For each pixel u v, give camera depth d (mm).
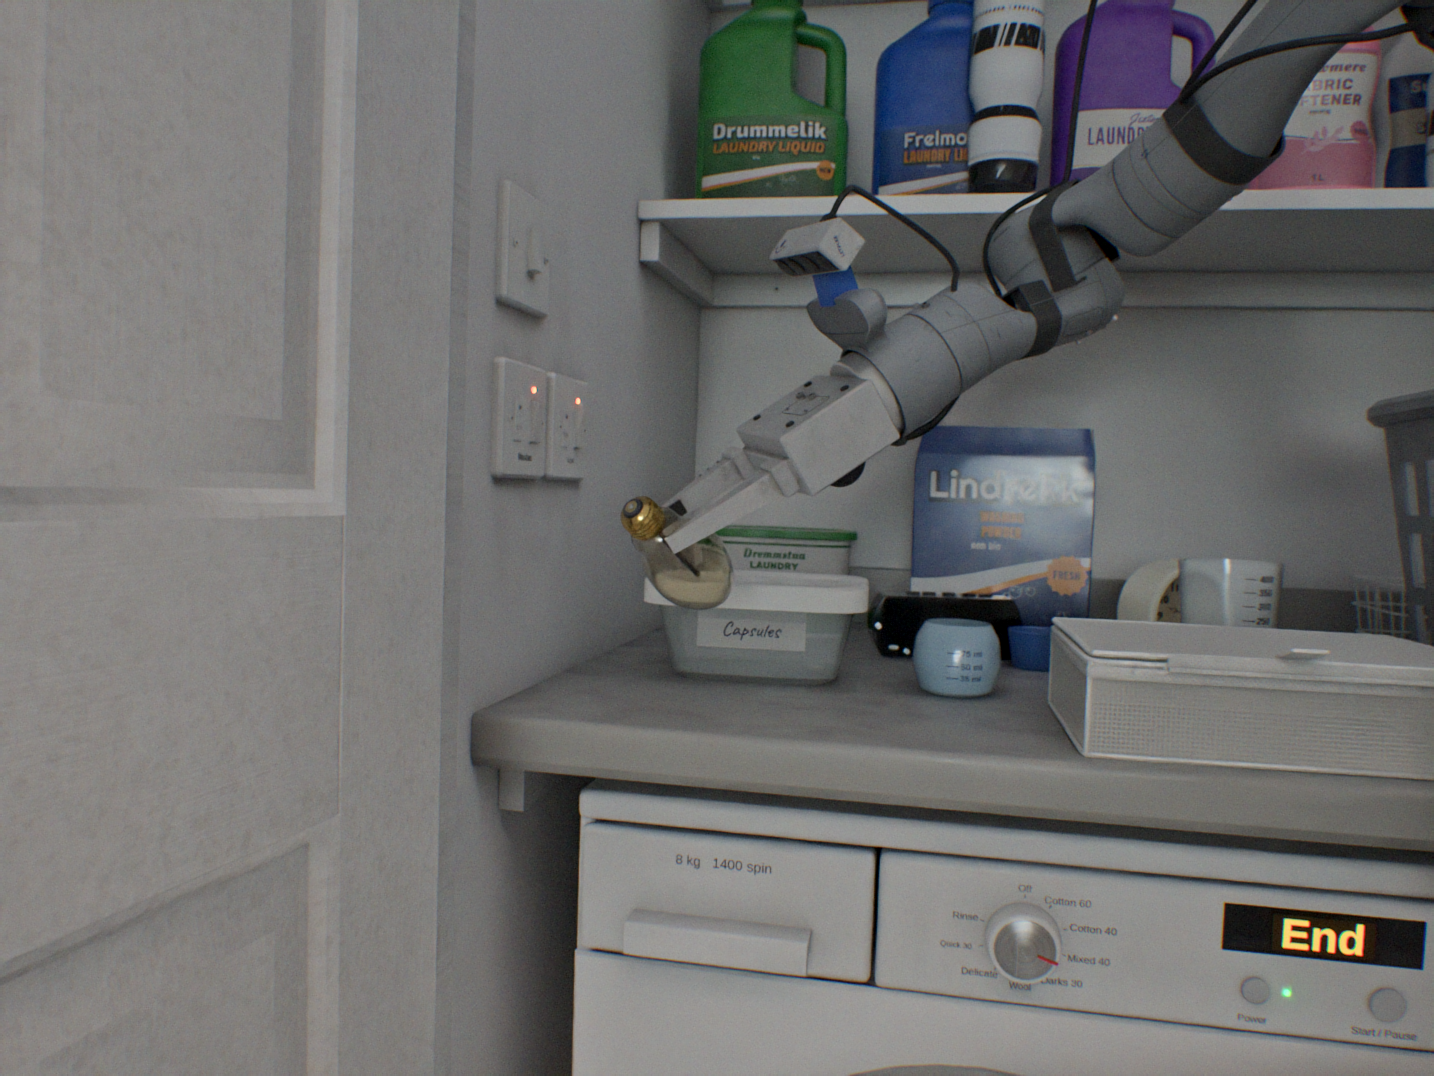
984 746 706
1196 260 1186
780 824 763
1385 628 1217
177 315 423
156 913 432
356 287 526
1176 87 1069
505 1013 836
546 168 847
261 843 478
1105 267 765
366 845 554
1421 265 1164
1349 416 1233
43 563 367
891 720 778
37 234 362
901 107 1160
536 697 817
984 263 811
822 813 759
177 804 430
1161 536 1280
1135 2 1080
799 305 1340
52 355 370
